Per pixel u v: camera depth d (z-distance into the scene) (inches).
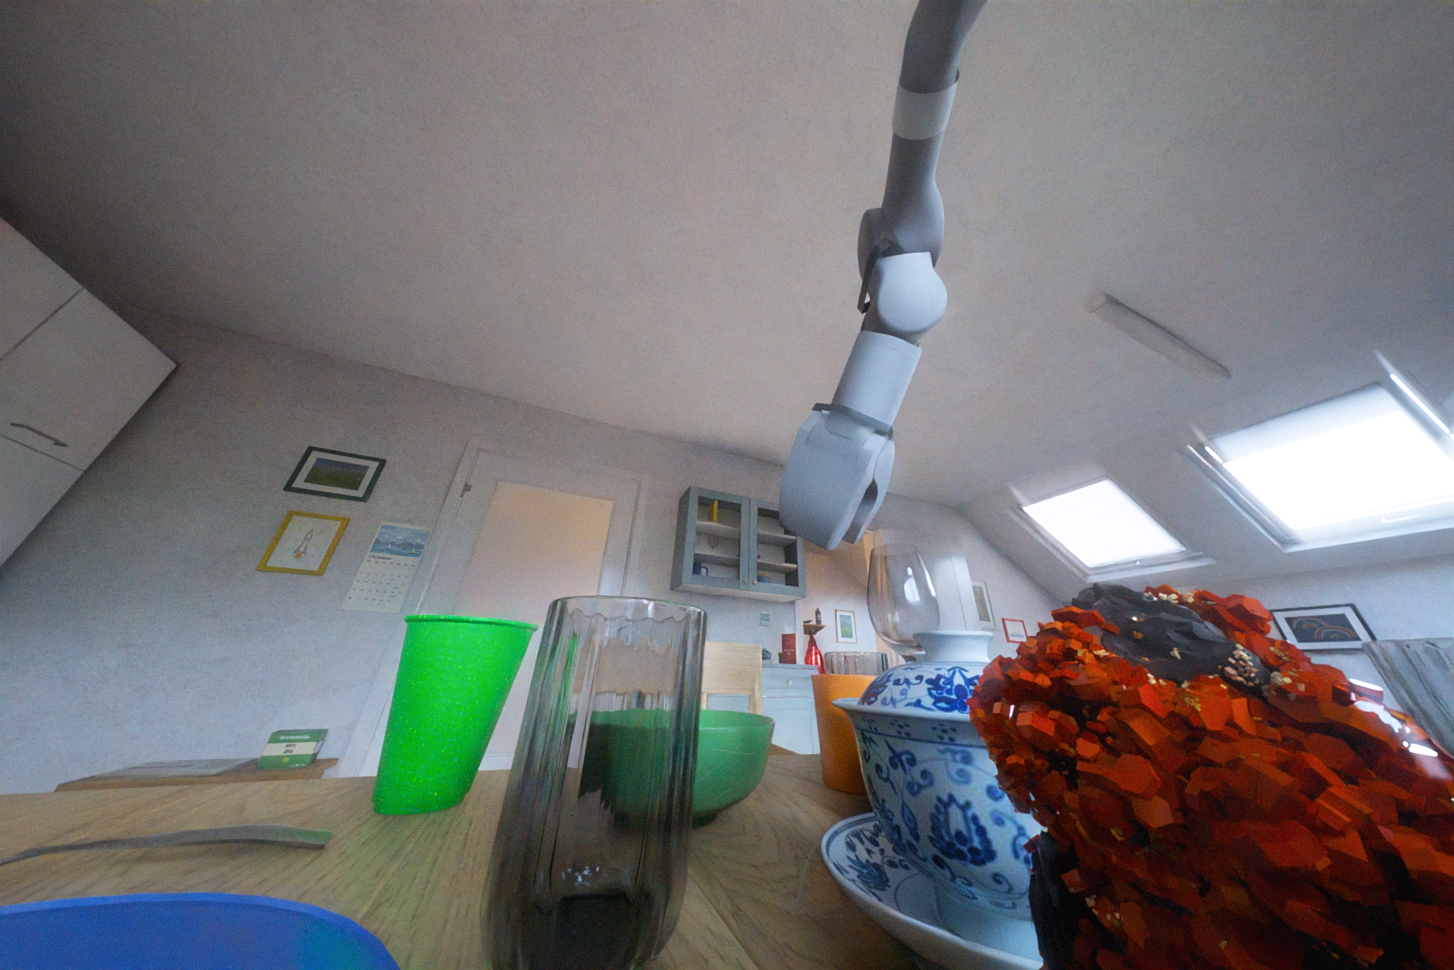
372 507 85.44
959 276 71.10
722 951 4.87
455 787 9.49
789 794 11.39
